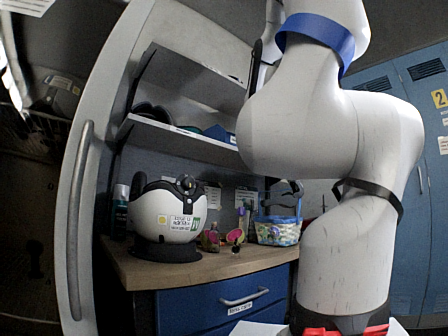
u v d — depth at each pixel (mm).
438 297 494
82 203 245
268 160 198
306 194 1526
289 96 180
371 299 116
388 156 152
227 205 1150
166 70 830
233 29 1505
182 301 343
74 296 166
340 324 111
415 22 911
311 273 159
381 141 157
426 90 823
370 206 147
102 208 717
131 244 580
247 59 1608
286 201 591
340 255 141
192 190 490
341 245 144
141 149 885
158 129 673
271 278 525
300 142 178
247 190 1273
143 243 444
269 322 485
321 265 152
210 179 1109
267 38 420
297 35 182
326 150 176
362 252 132
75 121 256
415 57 874
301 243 191
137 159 863
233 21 1418
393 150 150
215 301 391
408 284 701
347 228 148
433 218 703
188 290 359
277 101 186
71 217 194
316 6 156
